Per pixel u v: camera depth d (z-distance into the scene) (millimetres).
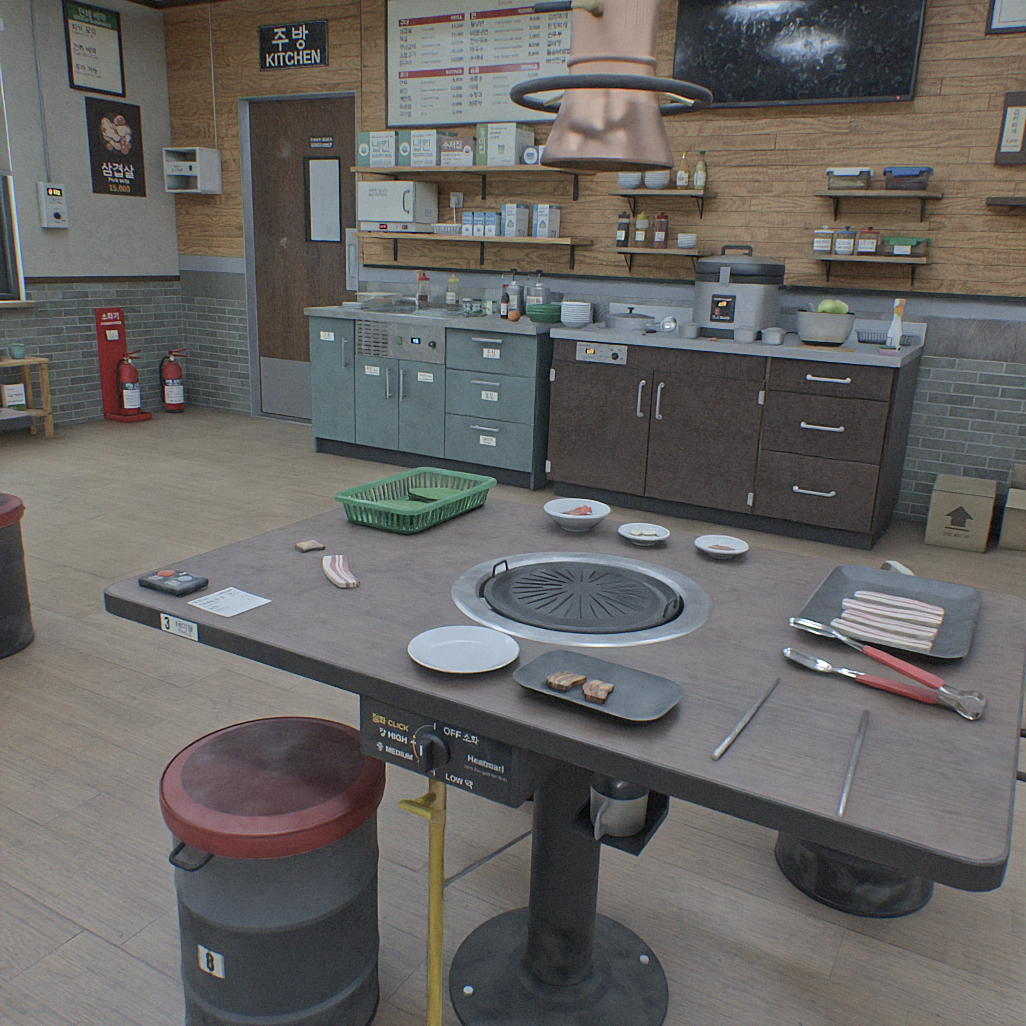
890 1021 1558
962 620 1329
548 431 4906
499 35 5033
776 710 1073
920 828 859
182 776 1387
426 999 1567
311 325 5328
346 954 1414
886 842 848
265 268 6349
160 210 6460
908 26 4010
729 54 4394
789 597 1431
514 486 4952
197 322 6708
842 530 4113
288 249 6213
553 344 4789
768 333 4031
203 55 6130
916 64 4030
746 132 4526
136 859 1892
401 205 5285
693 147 4667
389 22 5345
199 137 6306
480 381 4805
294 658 1182
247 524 4129
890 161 4247
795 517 4135
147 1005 1535
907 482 4554
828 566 1582
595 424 4519
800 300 4611
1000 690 1144
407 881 1856
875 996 1610
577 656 1153
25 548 3711
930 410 4430
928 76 4098
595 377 4463
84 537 3872
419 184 5267
